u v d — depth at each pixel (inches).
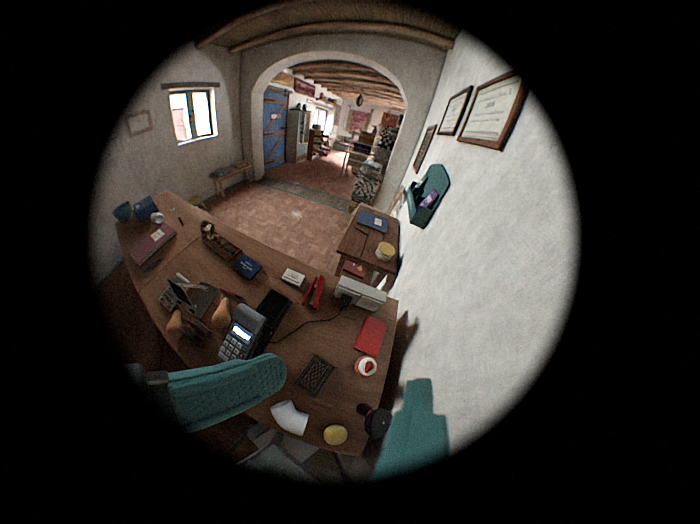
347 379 14.12
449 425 4.64
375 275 64.33
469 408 4.50
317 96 159.09
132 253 16.27
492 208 11.29
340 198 122.70
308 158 193.98
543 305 3.69
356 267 61.63
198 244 24.21
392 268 37.32
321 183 139.70
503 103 7.88
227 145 90.19
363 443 7.94
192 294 16.99
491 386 4.29
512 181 8.53
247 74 61.45
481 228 12.59
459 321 11.15
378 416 7.54
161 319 12.59
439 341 12.42
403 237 44.38
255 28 28.05
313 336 17.78
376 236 45.87
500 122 9.19
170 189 62.15
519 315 5.24
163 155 48.92
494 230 10.47
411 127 61.26
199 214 30.54
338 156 242.90
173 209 29.71
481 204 13.33
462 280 13.36
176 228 25.56
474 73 13.19
